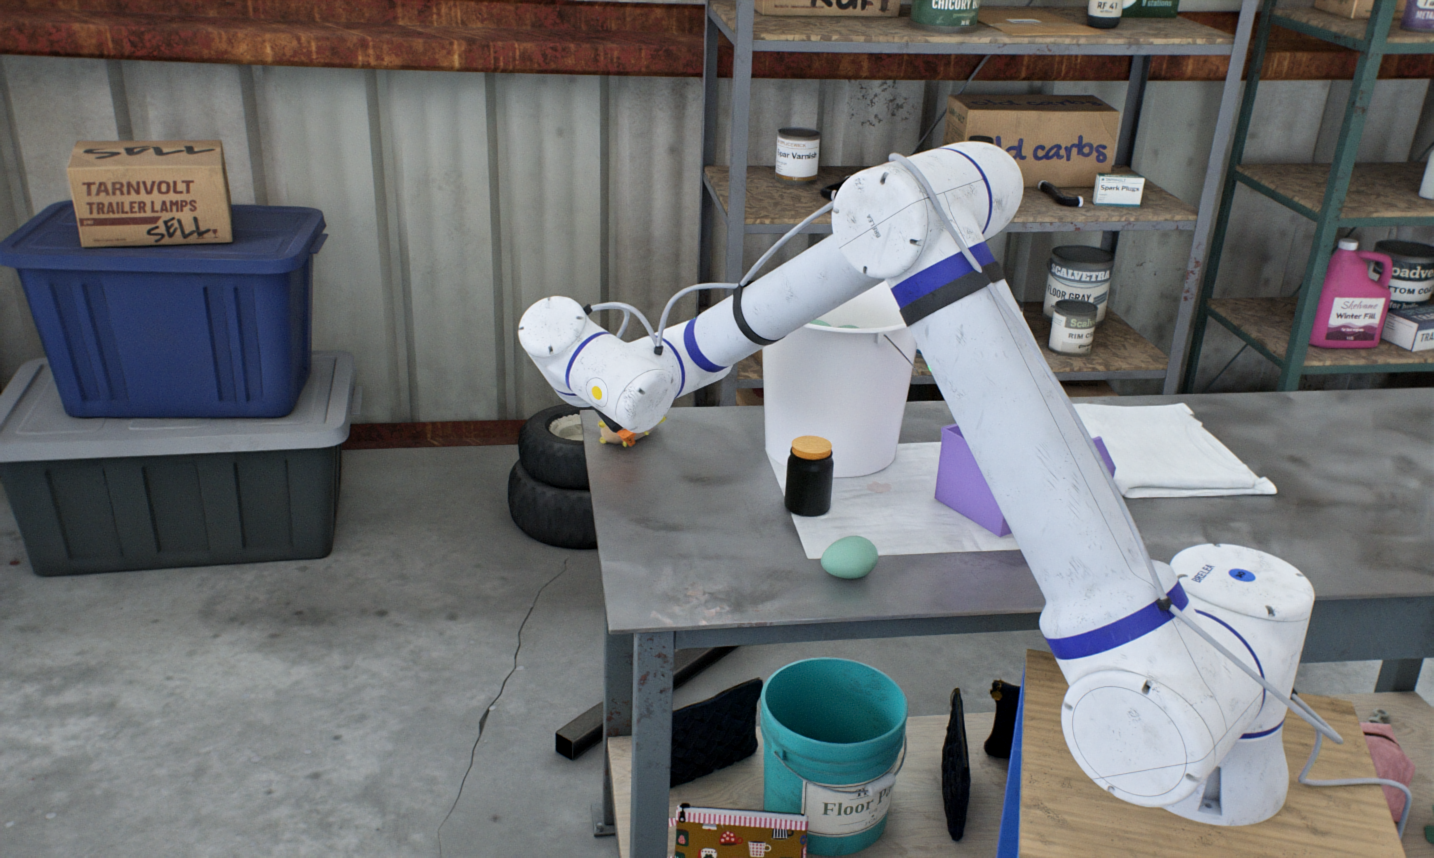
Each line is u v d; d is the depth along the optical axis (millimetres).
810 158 3515
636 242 3971
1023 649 3259
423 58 3469
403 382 4071
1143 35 3259
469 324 4000
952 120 3637
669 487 2116
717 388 4240
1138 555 1499
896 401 2148
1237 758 1646
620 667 2492
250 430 3261
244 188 3731
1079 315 3571
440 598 3341
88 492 3279
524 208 3877
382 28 3548
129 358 3222
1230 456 2308
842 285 1764
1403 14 3432
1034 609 1853
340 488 3799
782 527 2018
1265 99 4108
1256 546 2038
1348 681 3218
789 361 2100
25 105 3566
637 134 3839
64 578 3361
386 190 3825
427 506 3752
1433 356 3736
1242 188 4219
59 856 2540
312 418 3356
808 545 1972
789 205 3361
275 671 3052
